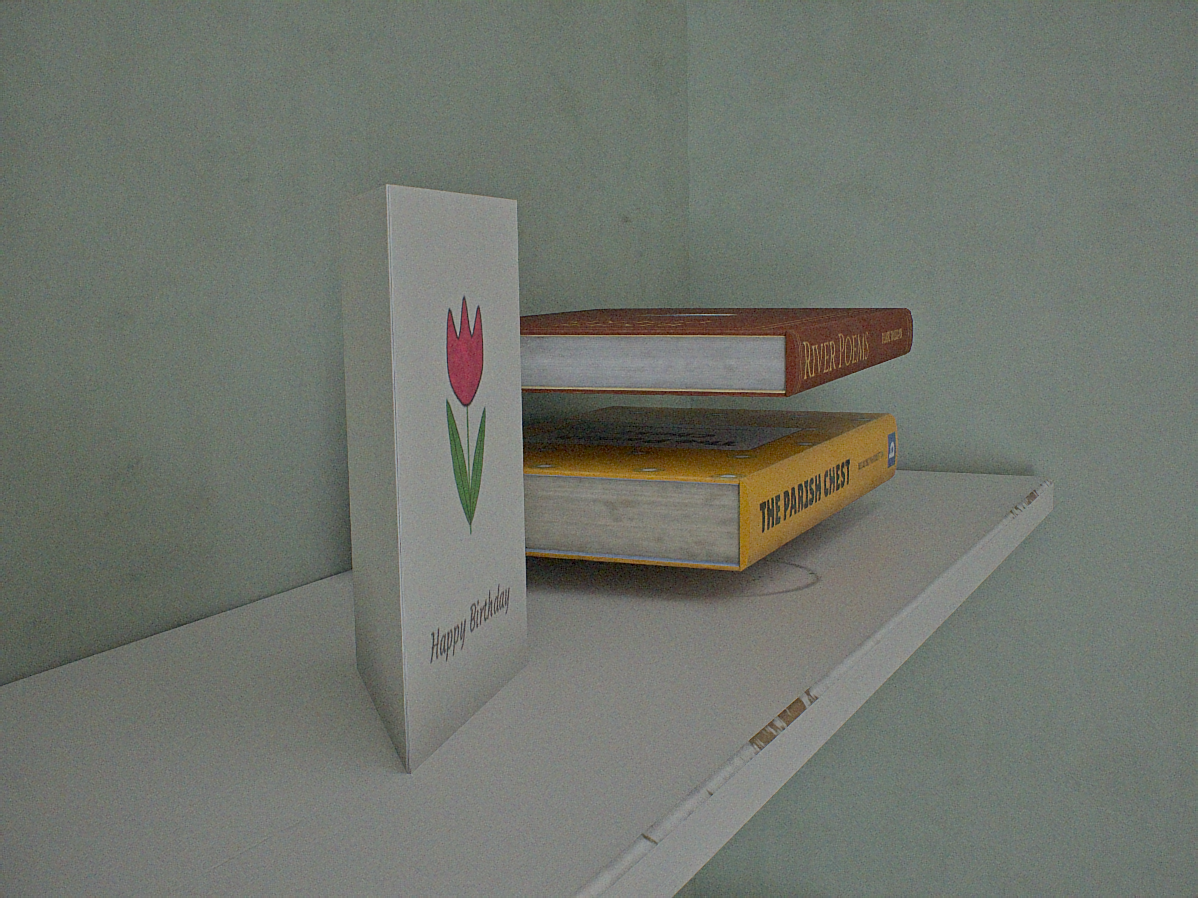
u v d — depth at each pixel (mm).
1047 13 847
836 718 459
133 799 356
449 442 397
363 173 628
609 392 557
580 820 339
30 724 416
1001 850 920
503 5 730
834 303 924
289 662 479
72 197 479
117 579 505
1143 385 849
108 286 496
